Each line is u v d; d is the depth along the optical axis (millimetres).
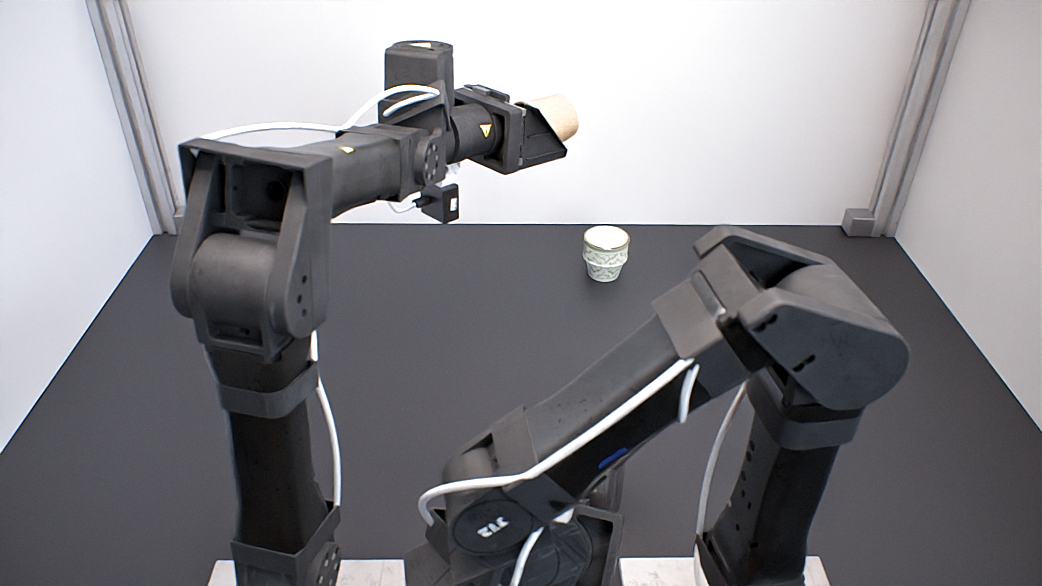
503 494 511
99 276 1148
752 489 585
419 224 1366
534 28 1180
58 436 946
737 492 612
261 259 517
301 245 516
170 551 817
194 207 528
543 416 517
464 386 1031
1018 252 1024
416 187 749
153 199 1290
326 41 1185
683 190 1341
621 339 1116
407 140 706
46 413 978
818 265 514
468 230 1353
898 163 1276
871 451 948
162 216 1314
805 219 1379
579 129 1274
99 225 1148
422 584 573
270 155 519
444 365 1064
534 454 499
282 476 589
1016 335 1028
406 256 1283
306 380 580
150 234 1314
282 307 509
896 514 871
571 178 1324
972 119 1127
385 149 673
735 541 615
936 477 916
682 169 1319
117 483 889
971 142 1129
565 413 506
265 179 556
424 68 761
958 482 910
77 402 994
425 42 801
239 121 1255
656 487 898
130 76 1168
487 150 873
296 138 1273
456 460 546
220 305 520
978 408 1012
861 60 1218
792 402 502
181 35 1175
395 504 872
